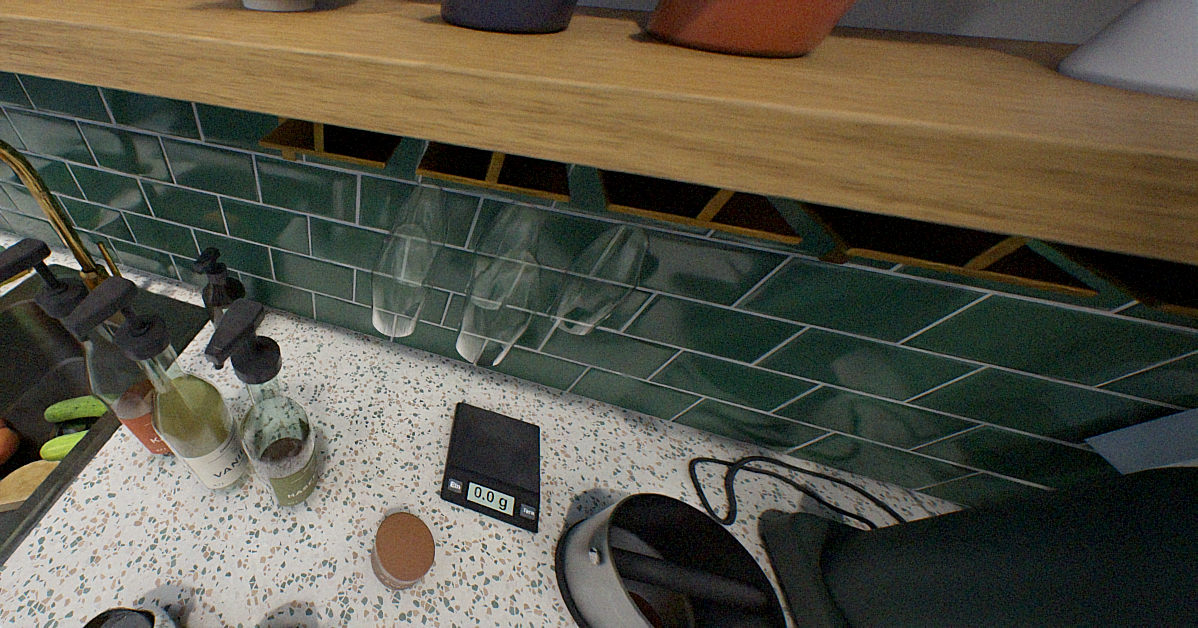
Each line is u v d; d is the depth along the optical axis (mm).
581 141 156
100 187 633
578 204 391
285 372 615
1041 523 277
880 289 353
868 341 390
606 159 157
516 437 522
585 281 451
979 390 386
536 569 435
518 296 499
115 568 424
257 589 414
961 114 126
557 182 186
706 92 136
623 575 348
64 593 407
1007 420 398
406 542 376
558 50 178
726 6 171
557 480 506
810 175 139
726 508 487
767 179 144
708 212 162
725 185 150
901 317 363
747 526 472
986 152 120
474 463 495
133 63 200
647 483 506
